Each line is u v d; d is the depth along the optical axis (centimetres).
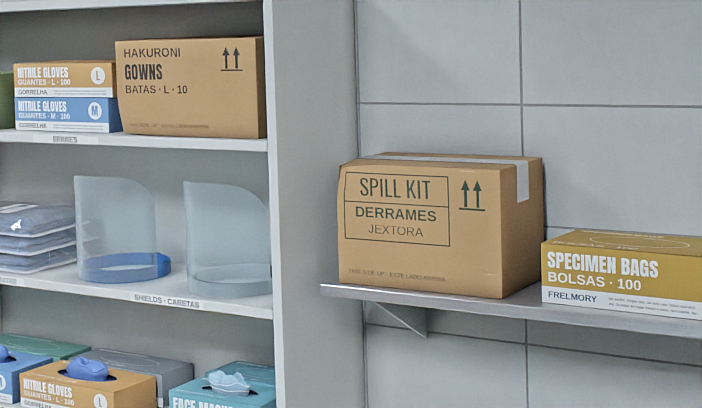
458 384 229.2
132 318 272.5
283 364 218.9
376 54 234.1
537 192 213.0
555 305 196.8
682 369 205.3
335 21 230.8
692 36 200.6
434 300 206.4
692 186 202.3
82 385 249.1
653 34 204.1
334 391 231.9
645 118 205.9
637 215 207.8
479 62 222.2
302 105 222.5
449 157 218.7
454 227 205.7
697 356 203.8
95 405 246.8
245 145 220.2
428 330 232.0
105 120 244.7
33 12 283.1
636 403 210.2
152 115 234.8
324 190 228.5
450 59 225.4
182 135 230.8
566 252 195.9
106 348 277.6
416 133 230.5
